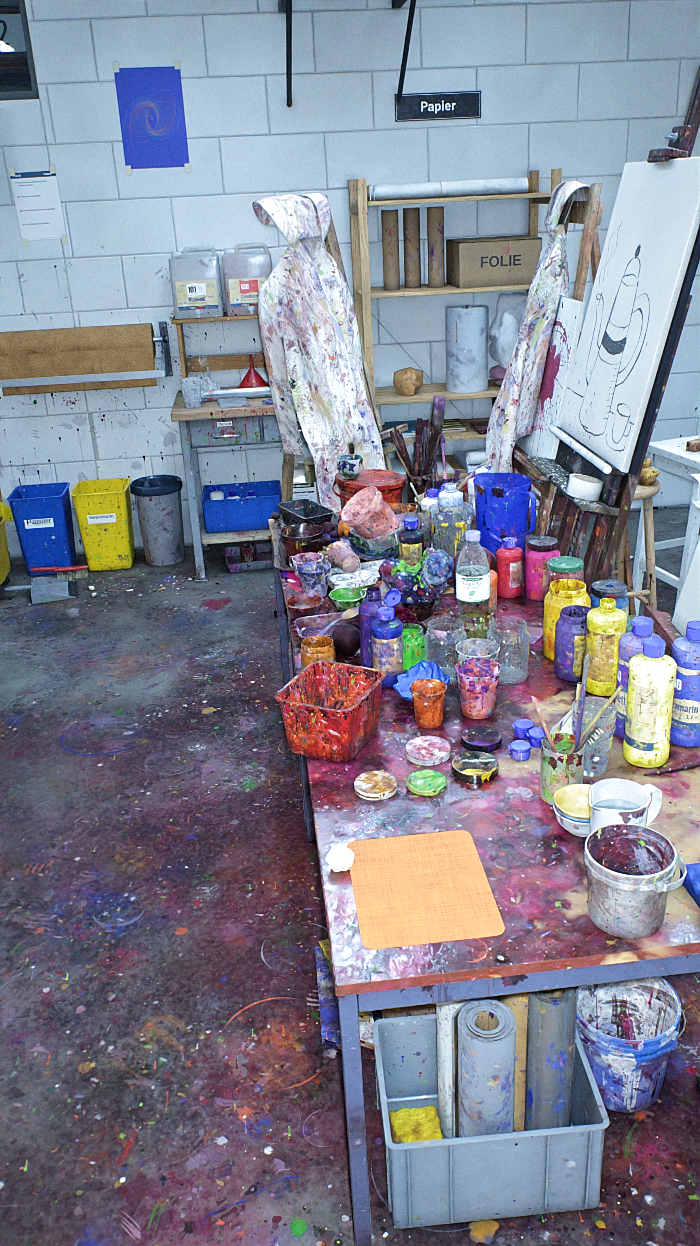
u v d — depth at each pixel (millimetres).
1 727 3673
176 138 4696
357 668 2030
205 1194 1917
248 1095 2124
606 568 2883
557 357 3619
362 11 4579
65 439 5184
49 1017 2353
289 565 2941
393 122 4774
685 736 1916
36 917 2685
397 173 4864
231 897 2725
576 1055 1938
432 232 4748
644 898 1416
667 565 4881
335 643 2341
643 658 1815
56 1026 2326
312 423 3694
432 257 4793
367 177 4856
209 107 4662
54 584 5016
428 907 1532
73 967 2503
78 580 5065
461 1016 1771
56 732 3619
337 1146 2001
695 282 5230
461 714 2087
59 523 5039
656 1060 1980
